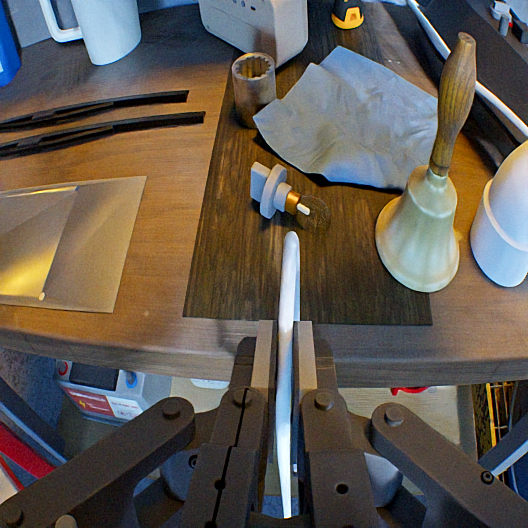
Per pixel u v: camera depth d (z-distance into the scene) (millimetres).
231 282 327
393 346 290
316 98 432
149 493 99
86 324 321
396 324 297
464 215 344
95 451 83
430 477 76
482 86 342
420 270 303
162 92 466
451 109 229
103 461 81
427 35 451
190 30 553
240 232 352
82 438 896
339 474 73
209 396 936
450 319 295
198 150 412
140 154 419
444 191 277
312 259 332
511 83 335
